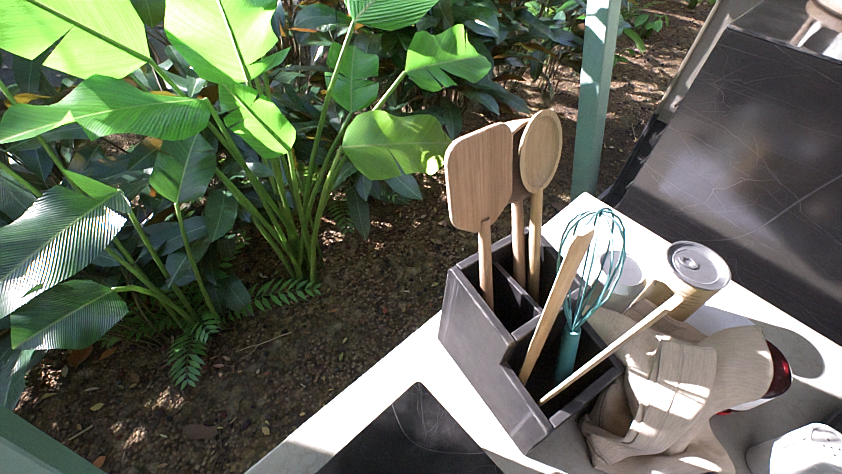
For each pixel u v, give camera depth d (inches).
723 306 22.68
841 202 19.66
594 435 16.65
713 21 48.61
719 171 23.04
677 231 26.83
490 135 12.30
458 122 69.96
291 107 69.87
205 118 32.89
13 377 38.96
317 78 73.27
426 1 38.33
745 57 19.58
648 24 139.11
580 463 17.20
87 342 26.93
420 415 14.22
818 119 18.75
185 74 67.92
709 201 24.30
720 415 18.75
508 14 67.41
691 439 16.26
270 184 62.10
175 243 52.00
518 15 75.42
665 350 16.31
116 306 29.14
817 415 18.92
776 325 22.03
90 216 30.42
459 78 73.70
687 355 16.03
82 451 52.41
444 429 13.95
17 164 69.57
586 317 14.23
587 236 10.20
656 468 16.00
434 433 13.85
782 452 15.73
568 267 10.85
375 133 39.84
